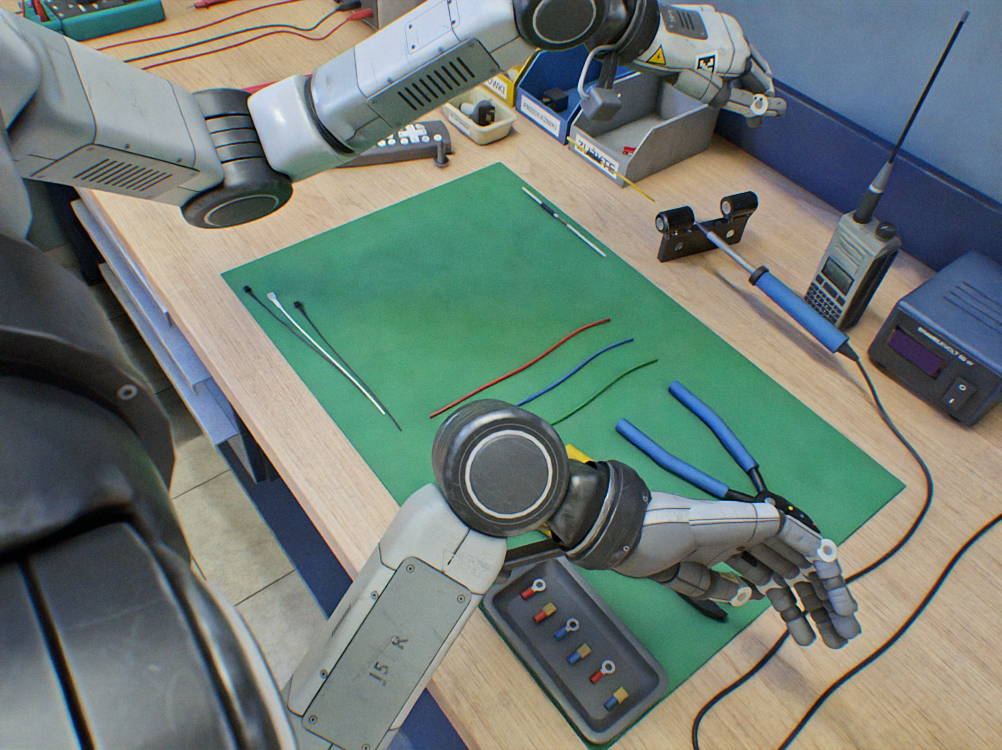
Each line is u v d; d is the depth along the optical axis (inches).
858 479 27.61
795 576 19.76
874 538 26.21
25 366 7.00
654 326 32.08
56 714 4.75
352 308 31.82
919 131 34.67
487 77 24.26
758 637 23.73
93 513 6.53
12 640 5.03
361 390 28.95
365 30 47.63
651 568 17.65
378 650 16.11
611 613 23.27
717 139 41.77
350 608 16.39
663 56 24.51
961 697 22.86
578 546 17.20
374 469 26.80
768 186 39.19
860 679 23.05
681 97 40.82
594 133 40.79
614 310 32.57
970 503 27.34
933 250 35.09
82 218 45.06
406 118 25.33
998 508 27.27
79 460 6.42
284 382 29.25
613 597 24.20
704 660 23.05
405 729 47.44
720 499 26.76
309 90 25.17
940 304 29.07
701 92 25.52
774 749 21.64
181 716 4.99
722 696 22.38
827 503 26.88
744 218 34.91
